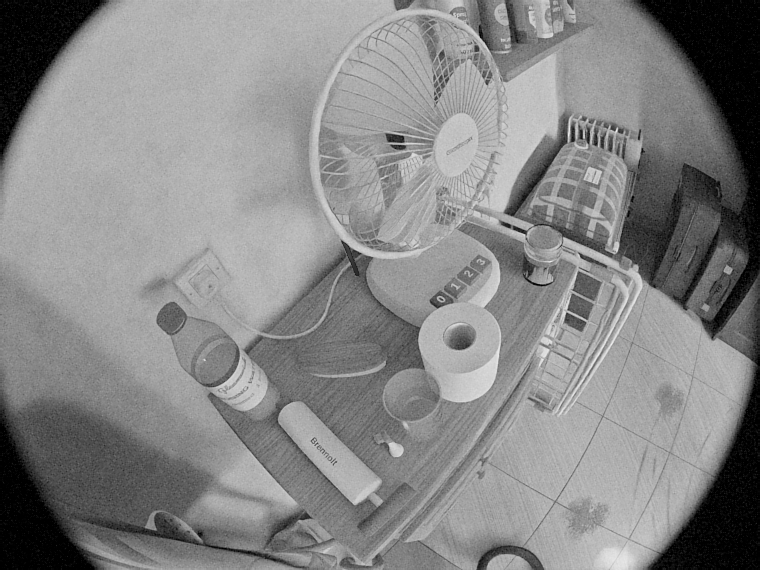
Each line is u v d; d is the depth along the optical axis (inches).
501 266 25.00
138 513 22.15
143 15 10.65
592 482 39.27
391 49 11.76
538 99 49.32
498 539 38.55
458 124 14.18
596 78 51.36
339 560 36.63
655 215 61.87
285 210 24.05
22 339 11.98
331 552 37.60
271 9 15.79
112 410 18.40
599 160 46.48
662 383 44.13
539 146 56.69
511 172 50.62
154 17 11.19
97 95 11.28
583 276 47.39
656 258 54.92
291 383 23.05
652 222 63.40
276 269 25.61
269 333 26.30
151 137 14.88
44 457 13.91
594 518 35.41
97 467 18.00
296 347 24.87
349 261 29.11
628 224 67.76
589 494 38.24
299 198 24.51
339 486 16.36
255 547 40.00
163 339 20.32
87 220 13.80
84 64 9.74
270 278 25.51
